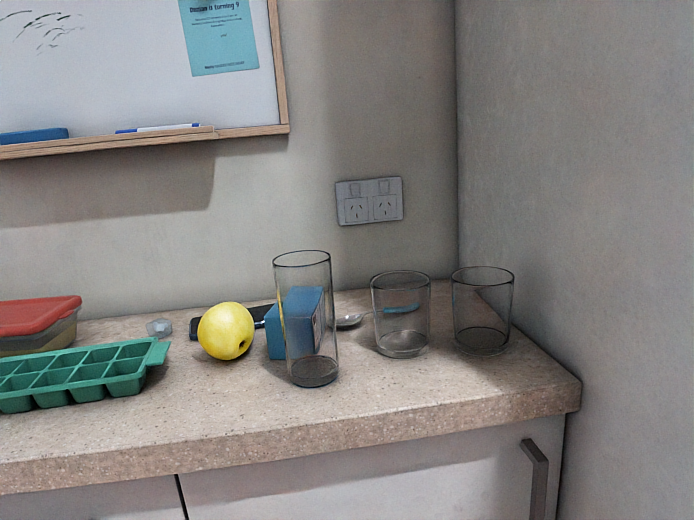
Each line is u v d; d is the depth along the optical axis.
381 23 0.705
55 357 0.560
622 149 0.383
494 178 0.642
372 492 0.503
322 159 0.749
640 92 0.354
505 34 0.560
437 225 0.807
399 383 0.500
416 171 0.776
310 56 0.704
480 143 0.675
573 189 0.460
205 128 0.654
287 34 0.691
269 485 0.481
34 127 0.665
